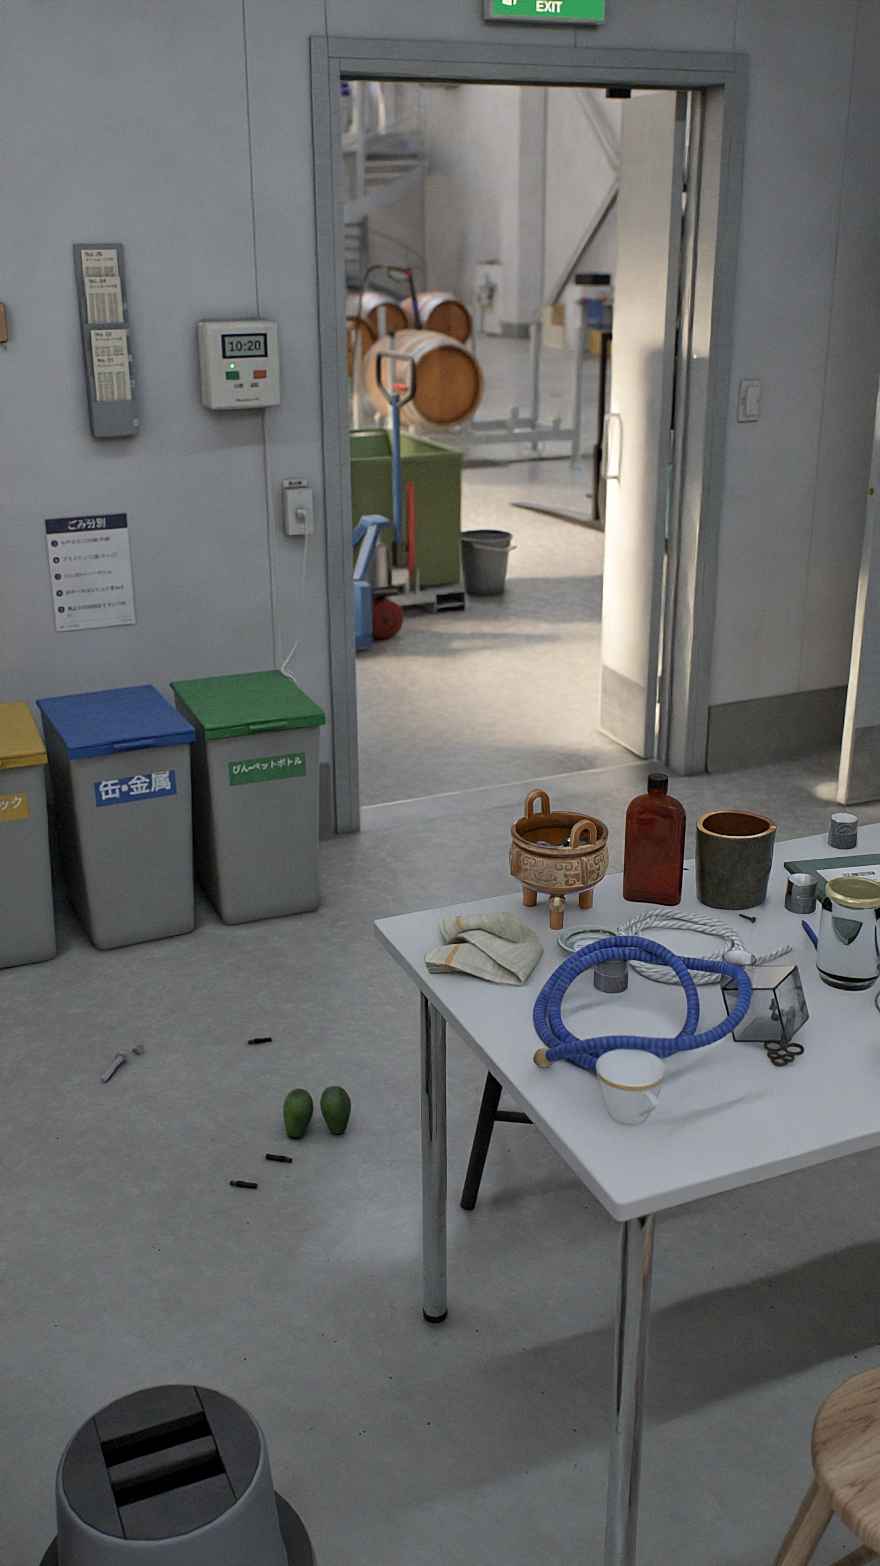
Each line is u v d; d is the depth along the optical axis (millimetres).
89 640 3985
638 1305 1748
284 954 3741
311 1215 2754
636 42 4028
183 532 3987
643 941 2024
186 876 3790
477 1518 2106
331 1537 2077
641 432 4766
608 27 3983
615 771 4973
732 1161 1678
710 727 4906
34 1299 2543
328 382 3994
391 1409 2301
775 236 4396
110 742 3557
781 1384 2344
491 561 7251
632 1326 1760
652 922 2222
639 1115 1730
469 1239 2685
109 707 3796
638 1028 1957
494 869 4225
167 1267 2619
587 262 22296
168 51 3574
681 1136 1725
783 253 4426
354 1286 2568
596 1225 2720
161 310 3770
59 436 3775
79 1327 2478
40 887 3631
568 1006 2013
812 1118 1757
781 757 5059
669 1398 2318
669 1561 2036
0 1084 3183
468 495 10067
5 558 3824
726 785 4841
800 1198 2790
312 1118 3053
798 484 4728
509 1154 2929
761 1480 2166
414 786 4855
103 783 3596
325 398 4005
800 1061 1877
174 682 4000
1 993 3562
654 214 4507
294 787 3811
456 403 10506
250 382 3815
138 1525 1632
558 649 6405
